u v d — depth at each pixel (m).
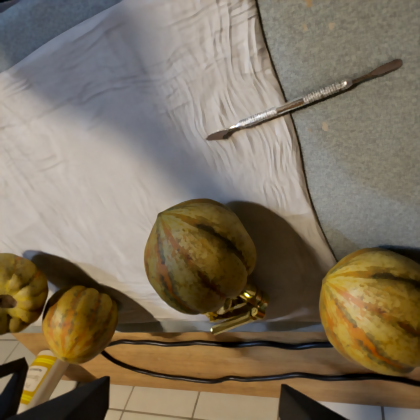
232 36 0.234
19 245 0.459
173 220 0.279
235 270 0.273
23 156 0.356
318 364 0.484
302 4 0.213
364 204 0.286
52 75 0.289
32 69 0.290
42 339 0.685
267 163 0.285
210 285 0.271
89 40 0.262
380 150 0.255
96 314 0.426
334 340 0.284
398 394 0.477
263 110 0.259
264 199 0.308
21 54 0.286
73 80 0.286
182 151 0.301
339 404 0.540
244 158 0.289
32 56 0.283
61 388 0.791
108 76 0.276
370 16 0.208
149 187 0.336
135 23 0.245
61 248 0.437
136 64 0.264
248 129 0.272
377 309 0.254
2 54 0.291
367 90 0.233
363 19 0.210
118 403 0.700
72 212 0.389
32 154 0.351
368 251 0.283
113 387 0.736
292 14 0.218
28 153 0.352
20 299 0.407
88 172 0.346
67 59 0.276
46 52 0.277
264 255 0.351
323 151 0.268
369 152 0.258
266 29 0.227
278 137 0.269
